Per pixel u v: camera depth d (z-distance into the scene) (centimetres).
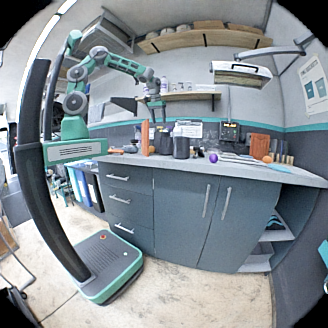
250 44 49.4
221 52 71.2
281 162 58.7
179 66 92.0
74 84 32.9
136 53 102.2
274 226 52.6
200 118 100.1
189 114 102.8
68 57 63.8
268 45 37.6
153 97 61.9
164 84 93.3
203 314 33.5
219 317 28.1
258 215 44.3
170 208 61.8
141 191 66.4
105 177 76.1
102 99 137.0
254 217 45.3
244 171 40.7
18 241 46.7
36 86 16.3
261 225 44.3
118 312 33.5
